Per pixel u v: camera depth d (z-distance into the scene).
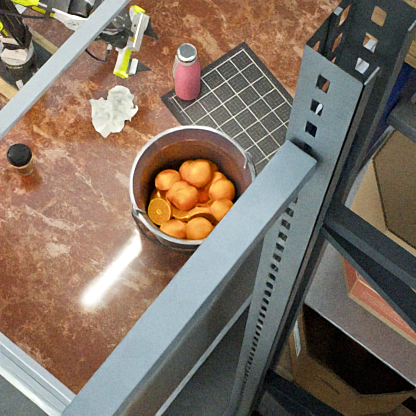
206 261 0.993
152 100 2.747
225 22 2.832
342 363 3.060
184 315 0.974
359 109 0.908
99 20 1.979
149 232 2.617
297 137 1.033
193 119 2.726
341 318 1.844
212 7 2.849
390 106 1.224
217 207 2.504
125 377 0.953
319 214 1.167
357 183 1.935
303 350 2.775
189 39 2.813
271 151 2.697
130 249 2.601
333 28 0.895
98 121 2.714
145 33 2.571
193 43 2.809
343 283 1.867
